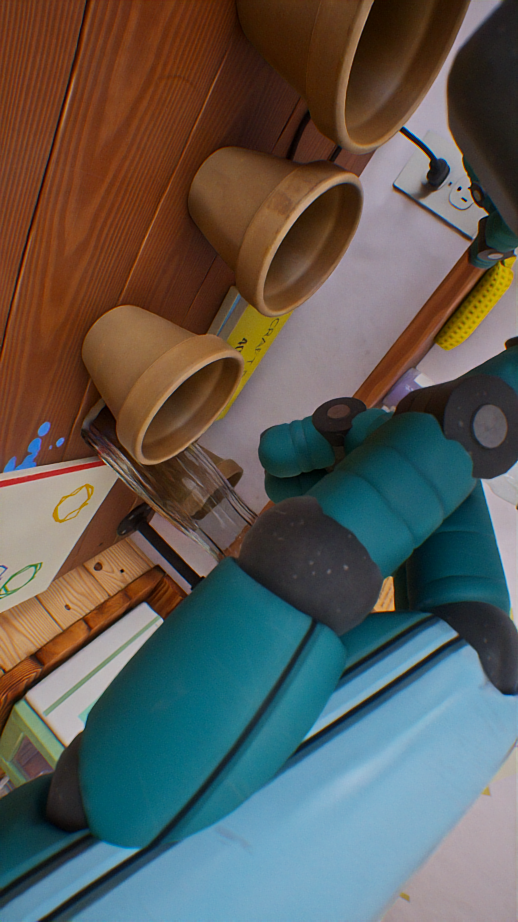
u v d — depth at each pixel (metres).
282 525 0.051
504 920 0.701
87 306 0.303
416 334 0.357
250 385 0.652
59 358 0.319
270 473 0.096
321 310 0.565
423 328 0.353
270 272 0.338
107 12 0.175
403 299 0.510
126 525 0.706
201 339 0.298
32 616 0.675
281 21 0.192
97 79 0.192
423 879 0.775
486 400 0.054
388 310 0.523
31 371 0.304
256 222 0.249
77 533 0.561
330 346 0.574
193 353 0.287
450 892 0.748
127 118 0.218
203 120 0.257
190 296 0.398
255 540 0.052
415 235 0.481
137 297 0.341
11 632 0.640
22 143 0.188
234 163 0.270
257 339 0.529
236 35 0.229
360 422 0.087
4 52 0.159
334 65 0.177
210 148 0.280
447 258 0.471
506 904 0.689
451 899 0.752
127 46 0.191
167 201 0.288
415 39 0.228
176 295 0.380
